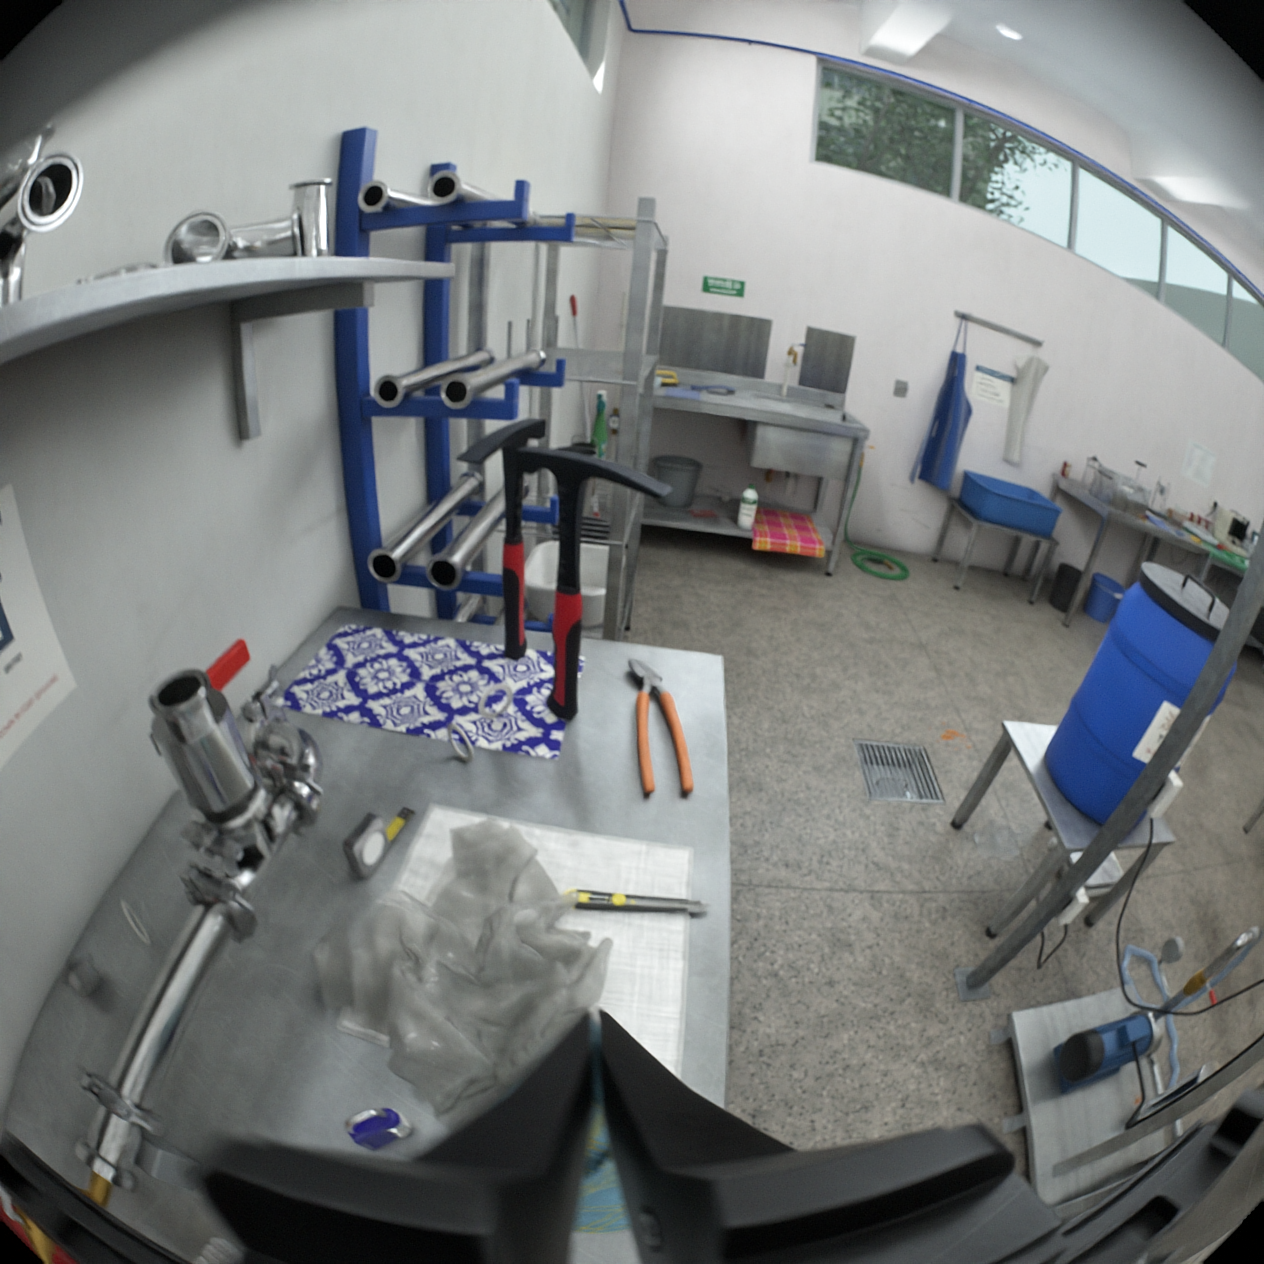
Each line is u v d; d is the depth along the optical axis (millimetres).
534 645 864
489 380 834
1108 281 2303
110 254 302
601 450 1928
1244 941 564
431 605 1375
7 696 297
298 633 818
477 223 936
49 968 299
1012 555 3390
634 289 1121
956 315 2703
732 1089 978
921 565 3422
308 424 747
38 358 268
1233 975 907
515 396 797
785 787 1767
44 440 306
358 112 573
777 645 2467
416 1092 338
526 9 908
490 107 991
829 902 1406
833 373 3040
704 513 3208
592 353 1780
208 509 572
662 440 3399
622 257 2828
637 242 1062
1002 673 2429
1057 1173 585
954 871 1484
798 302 2849
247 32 273
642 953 470
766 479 3399
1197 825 1543
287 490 731
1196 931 1125
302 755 493
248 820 366
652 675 802
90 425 360
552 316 1812
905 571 3266
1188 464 2773
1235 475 2671
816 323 2899
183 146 315
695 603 2715
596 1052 89
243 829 364
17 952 260
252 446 631
